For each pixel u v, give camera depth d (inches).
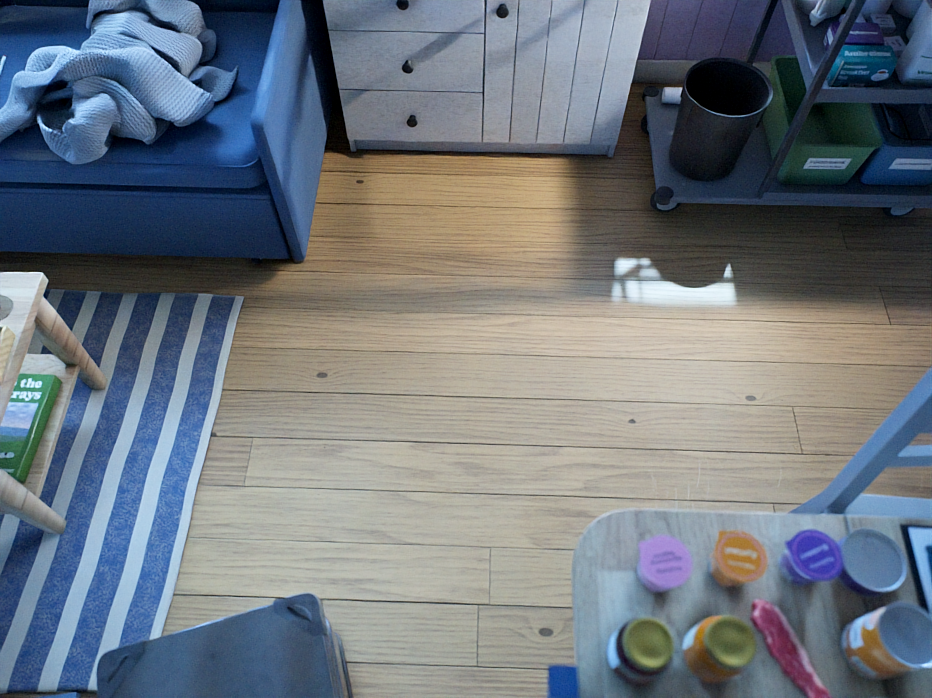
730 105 87.03
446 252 89.91
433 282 87.64
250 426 78.23
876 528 42.51
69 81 72.02
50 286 87.44
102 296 86.33
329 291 87.01
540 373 81.38
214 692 52.71
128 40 73.89
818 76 71.72
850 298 86.33
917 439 77.35
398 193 94.74
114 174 74.59
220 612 68.70
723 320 84.94
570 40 82.00
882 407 79.19
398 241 90.78
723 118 78.87
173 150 74.25
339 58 85.04
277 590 69.67
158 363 81.92
